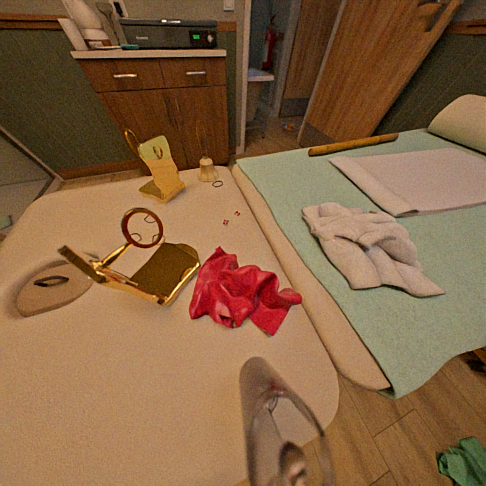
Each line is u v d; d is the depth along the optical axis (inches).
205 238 13.80
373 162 21.51
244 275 9.52
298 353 8.87
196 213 15.72
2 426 7.14
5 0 30.61
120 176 61.42
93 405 7.57
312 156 22.95
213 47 38.46
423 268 11.62
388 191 16.03
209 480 6.38
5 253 12.71
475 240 13.73
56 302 10.97
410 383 8.07
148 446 6.83
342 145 23.00
